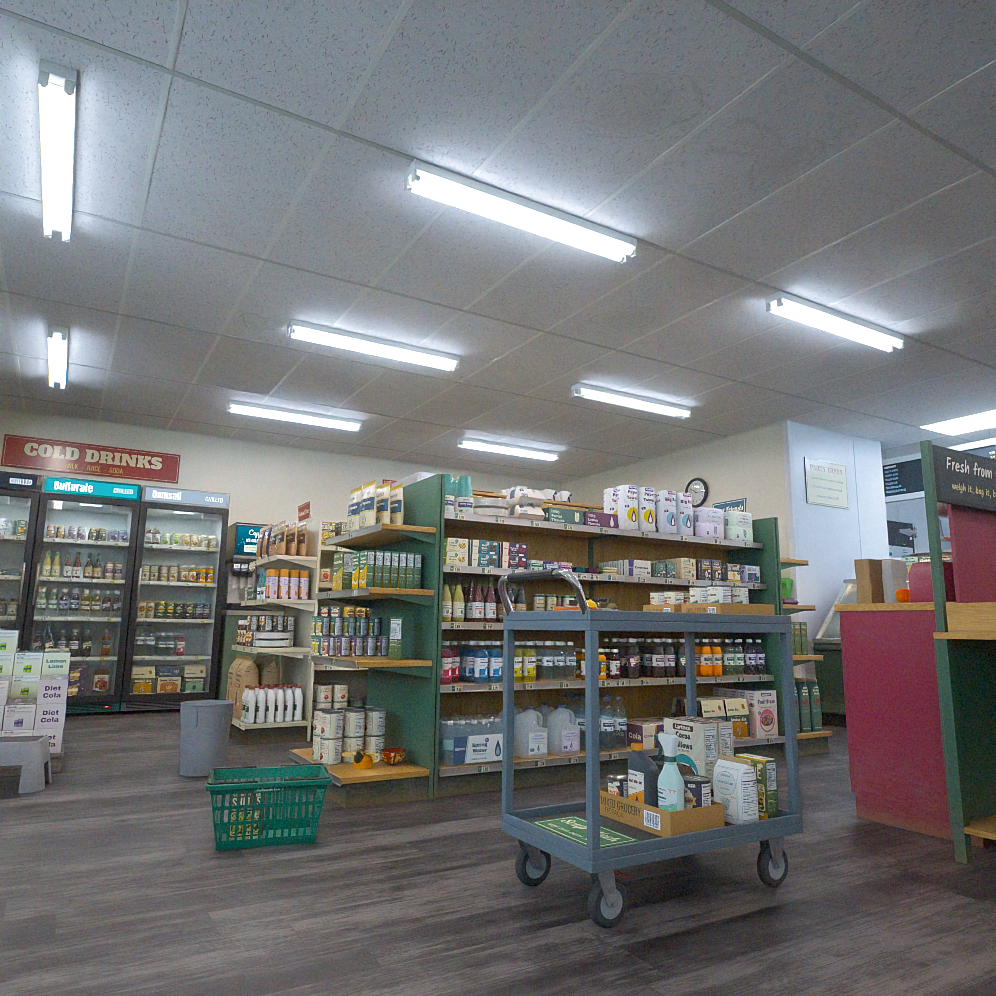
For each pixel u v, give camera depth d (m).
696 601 2.399
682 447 7.916
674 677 4.335
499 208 3.293
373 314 4.638
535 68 2.581
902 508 9.351
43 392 6.306
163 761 4.185
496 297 4.377
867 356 5.235
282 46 2.498
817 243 3.720
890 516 9.192
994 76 2.590
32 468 6.811
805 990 1.614
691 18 2.362
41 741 3.491
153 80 2.662
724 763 2.356
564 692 4.280
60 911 1.999
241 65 2.585
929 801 2.880
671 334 4.891
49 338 4.874
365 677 5.654
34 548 6.108
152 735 5.147
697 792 2.195
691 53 2.505
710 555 5.049
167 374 5.808
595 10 2.336
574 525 4.106
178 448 7.502
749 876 2.358
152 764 4.092
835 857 2.568
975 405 6.326
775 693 4.622
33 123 2.901
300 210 3.485
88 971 1.658
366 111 2.808
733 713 4.416
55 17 2.391
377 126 2.892
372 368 5.612
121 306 4.565
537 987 1.611
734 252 3.820
